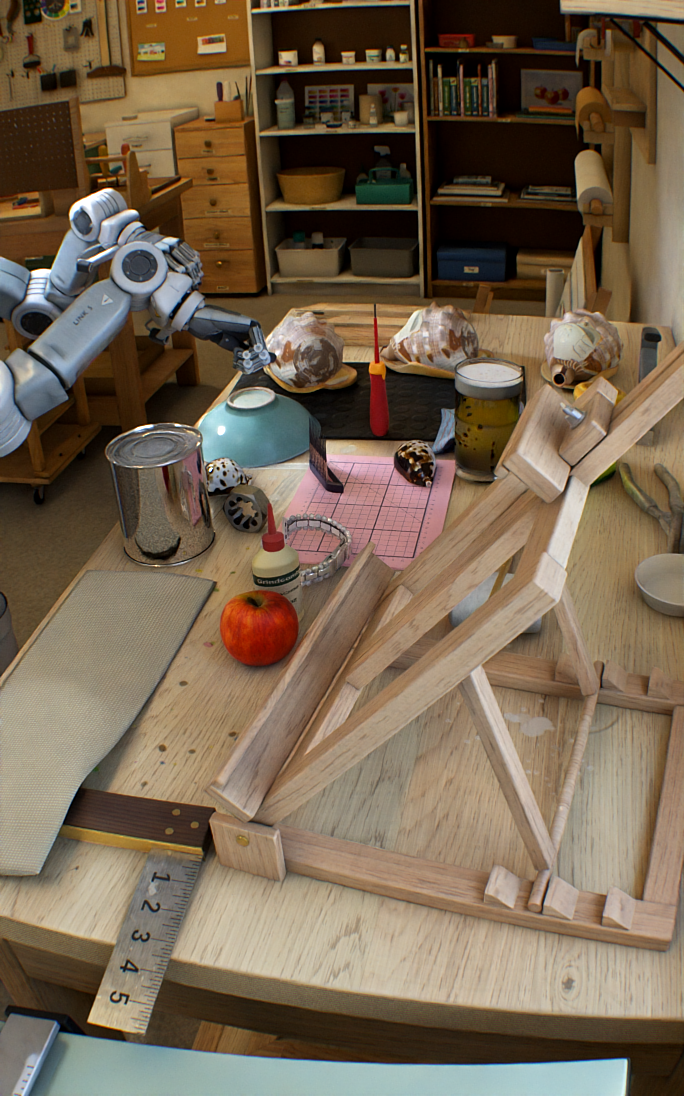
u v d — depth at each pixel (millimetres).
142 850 667
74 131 2763
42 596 2566
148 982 569
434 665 503
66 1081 555
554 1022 541
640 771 710
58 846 672
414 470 1102
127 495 957
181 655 867
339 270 4726
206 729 781
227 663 854
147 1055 563
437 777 722
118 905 624
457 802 699
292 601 882
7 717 793
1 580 2645
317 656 725
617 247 3136
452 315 1353
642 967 556
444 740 757
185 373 3768
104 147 2927
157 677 834
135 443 987
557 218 4567
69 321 884
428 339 1342
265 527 1053
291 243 4868
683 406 1282
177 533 978
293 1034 692
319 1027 676
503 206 4287
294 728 669
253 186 4499
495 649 483
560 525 498
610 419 543
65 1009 819
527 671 799
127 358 3179
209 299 4800
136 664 847
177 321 931
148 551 986
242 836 625
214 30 4368
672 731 726
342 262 4782
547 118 4027
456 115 4136
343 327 1576
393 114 4362
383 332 1517
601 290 1948
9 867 633
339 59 4348
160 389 3785
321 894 631
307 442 1204
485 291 2650
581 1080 463
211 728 782
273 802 612
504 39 3977
